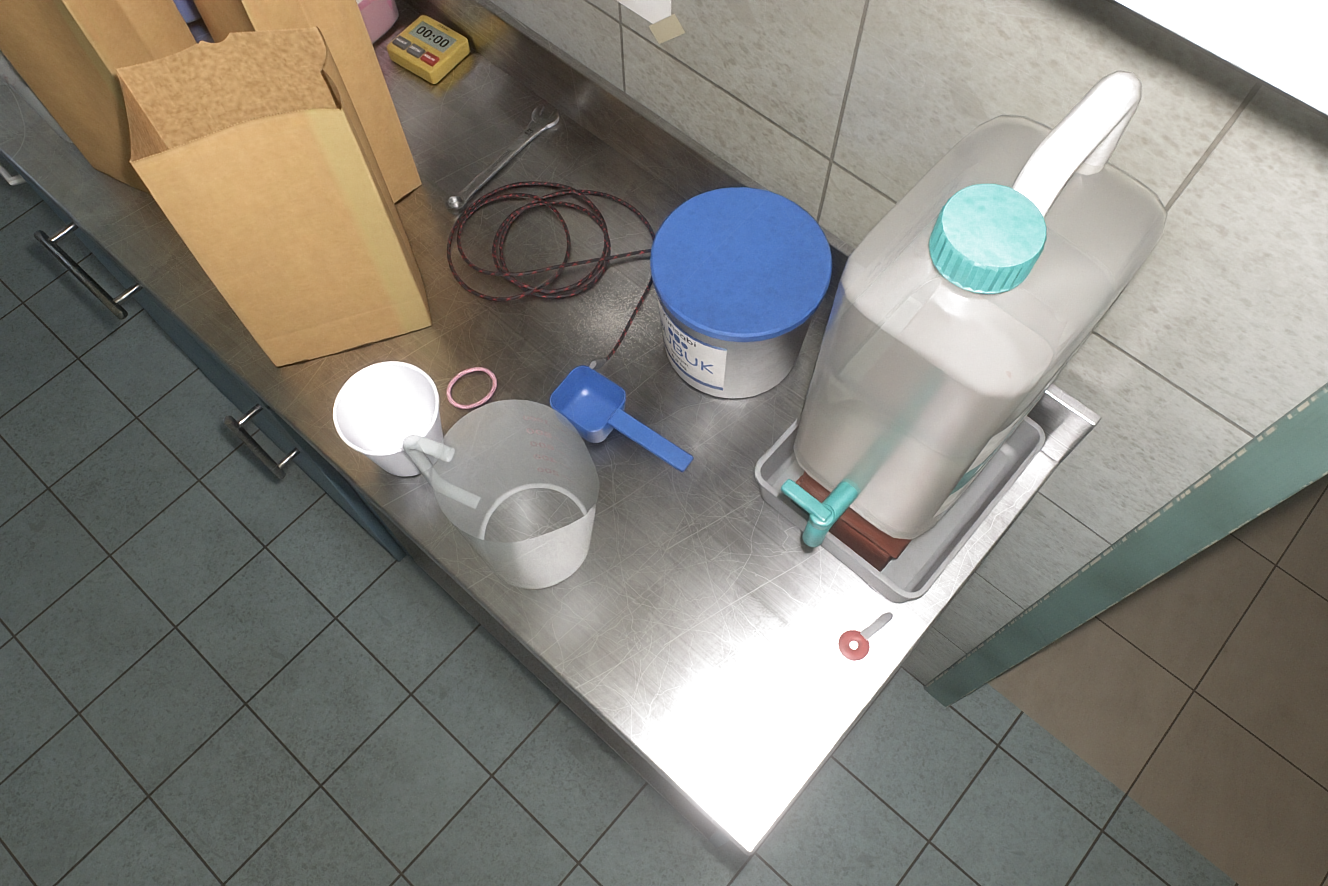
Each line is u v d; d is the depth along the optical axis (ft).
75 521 5.734
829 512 2.103
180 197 2.276
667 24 2.741
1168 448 2.554
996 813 5.026
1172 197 1.998
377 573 5.590
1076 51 1.913
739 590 2.667
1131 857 4.934
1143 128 1.931
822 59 2.420
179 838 4.994
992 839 4.973
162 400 6.074
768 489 2.617
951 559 2.531
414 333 3.021
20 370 6.170
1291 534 5.664
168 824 5.022
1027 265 1.439
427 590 5.546
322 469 4.106
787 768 2.469
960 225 1.456
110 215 3.221
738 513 2.763
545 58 3.213
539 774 5.118
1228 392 2.270
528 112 3.403
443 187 3.264
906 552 2.701
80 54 2.679
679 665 2.581
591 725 4.880
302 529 5.706
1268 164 1.802
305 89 2.489
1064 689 5.293
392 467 2.704
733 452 2.844
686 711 2.530
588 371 2.842
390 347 3.000
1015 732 5.198
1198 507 2.598
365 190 2.446
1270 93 1.706
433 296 3.079
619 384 2.941
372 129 2.932
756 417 2.892
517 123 3.381
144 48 2.720
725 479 2.807
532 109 3.408
